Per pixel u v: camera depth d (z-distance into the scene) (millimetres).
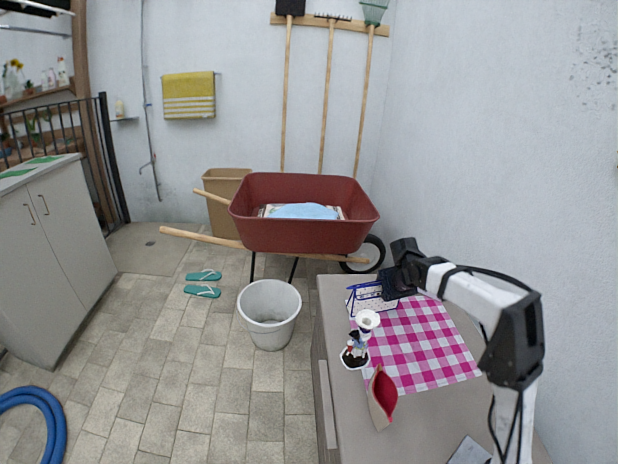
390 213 1683
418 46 1171
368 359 593
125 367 923
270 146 1883
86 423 630
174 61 1488
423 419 442
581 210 402
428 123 1163
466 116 858
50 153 1212
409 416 453
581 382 324
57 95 1434
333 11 1399
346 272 1749
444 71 968
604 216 338
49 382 711
